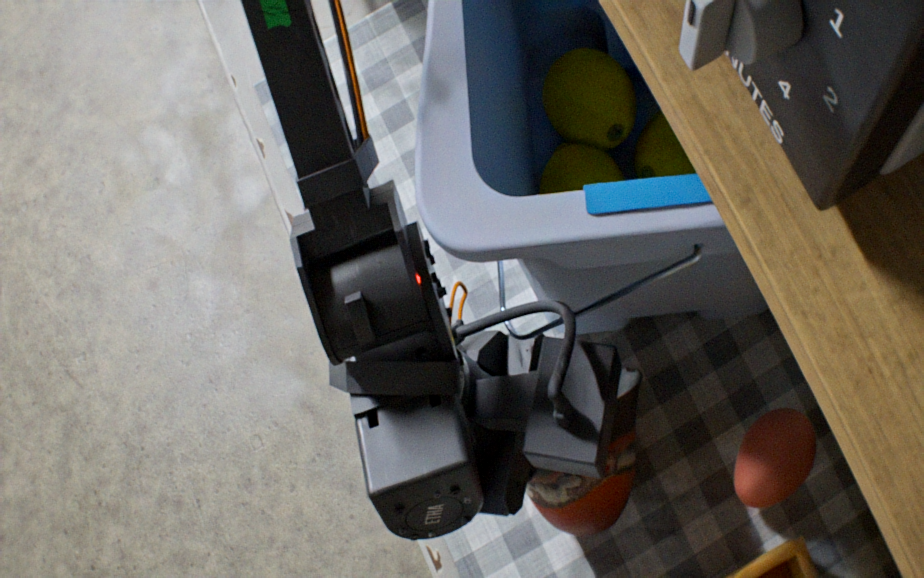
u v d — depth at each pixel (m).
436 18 0.533
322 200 0.521
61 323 1.908
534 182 0.835
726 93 0.394
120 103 2.012
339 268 0.537
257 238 1.892
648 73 0.410
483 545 0.794
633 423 0.729
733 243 0.507
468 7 0.557
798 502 0.767
